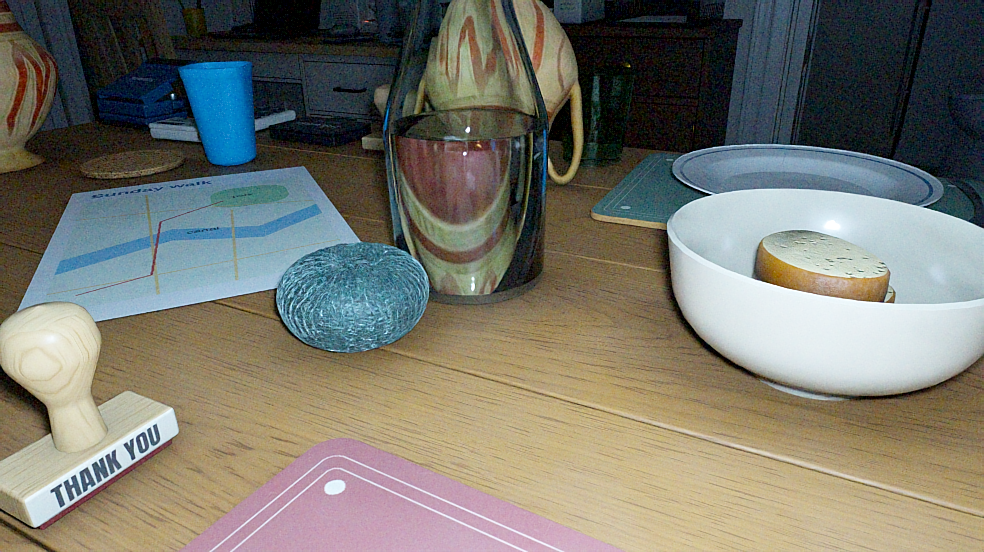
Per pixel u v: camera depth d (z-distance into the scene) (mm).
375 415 291
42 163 720
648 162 655
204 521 236
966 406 289
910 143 3406
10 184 645
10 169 687
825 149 609
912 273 331
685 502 240
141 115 867
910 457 259
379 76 2024
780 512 234
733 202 356
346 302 319
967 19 3115
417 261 359
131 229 516
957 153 2923
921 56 3250
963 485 245
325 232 501
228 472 259
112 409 268
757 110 2078
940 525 228
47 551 225
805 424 279
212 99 658
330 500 237
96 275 436
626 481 250
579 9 1834
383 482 245
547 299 393
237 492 249
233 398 305
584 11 1855
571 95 592
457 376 319
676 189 571
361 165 687
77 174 675
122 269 444
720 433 275
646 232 492
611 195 559
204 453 270
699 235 348
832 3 3429
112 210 560
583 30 1800
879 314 234
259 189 610
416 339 352
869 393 261
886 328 237
